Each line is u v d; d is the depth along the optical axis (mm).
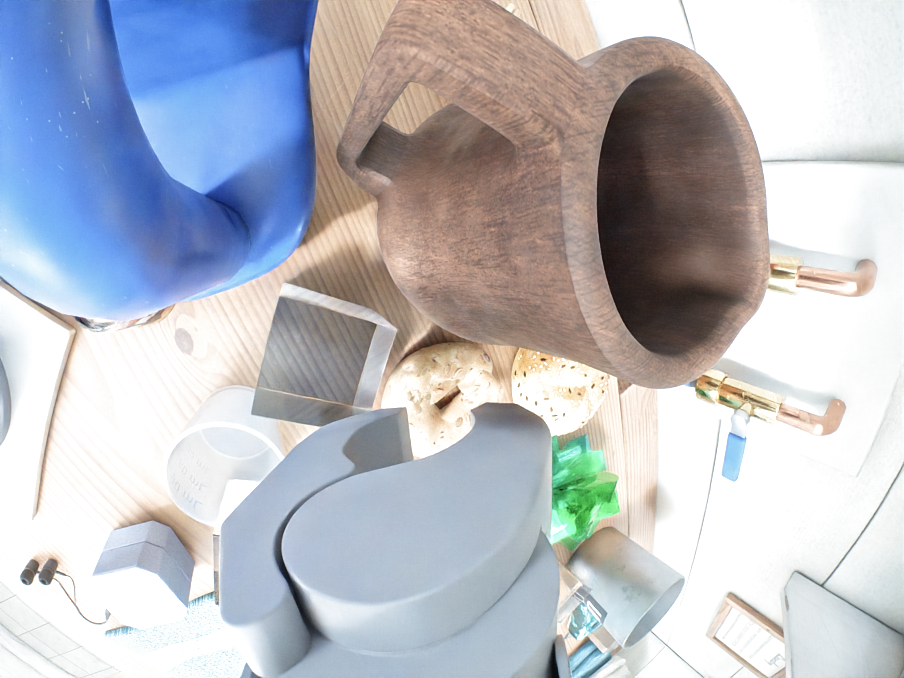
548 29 231
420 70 54
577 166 67
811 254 184
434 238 126
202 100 66
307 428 223
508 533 55
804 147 167
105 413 156
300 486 73
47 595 136
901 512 163
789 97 158
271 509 64
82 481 152
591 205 70
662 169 131
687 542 488
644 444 438
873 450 187
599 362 90
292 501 67
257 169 85
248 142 80
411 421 224
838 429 202
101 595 128
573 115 63
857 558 210
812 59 131
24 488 122
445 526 59
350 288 216
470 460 83
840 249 163
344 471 81
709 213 121
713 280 127
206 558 204
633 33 228
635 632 367
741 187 104
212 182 80
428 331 249
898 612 157
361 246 213
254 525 58
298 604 52
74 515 150
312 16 59
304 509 64
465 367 238
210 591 209
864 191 134
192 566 191
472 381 247
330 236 203
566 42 241
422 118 209
